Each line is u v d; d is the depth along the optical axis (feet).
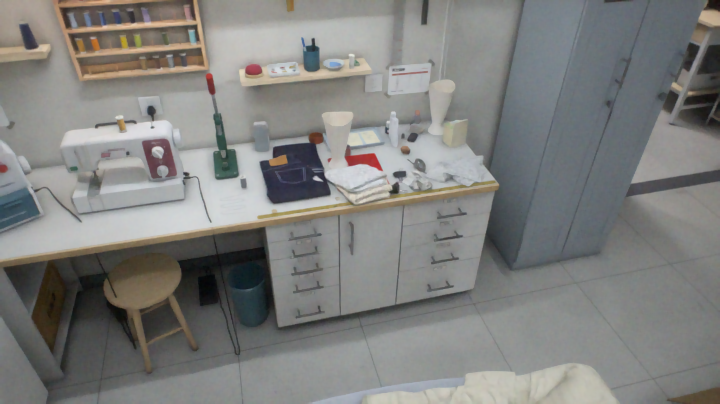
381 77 7.960
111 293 6.931
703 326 8.450
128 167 7.005
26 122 7.044
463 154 7.870
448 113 8.715
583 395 4.314
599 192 8.660
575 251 9.470
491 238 10.010
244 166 7.549
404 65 7.965
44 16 6.340
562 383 4.406
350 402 4.260
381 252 7.569
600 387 4.366
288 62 7.471
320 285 7.660
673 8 6.834
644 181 11.669
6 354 6.085
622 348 8.091
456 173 7.291
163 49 6.765
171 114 7.494
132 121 6.526
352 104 8.148
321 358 7.883
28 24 6.216
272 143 8.061
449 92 8.090
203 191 7.060
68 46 6.456
